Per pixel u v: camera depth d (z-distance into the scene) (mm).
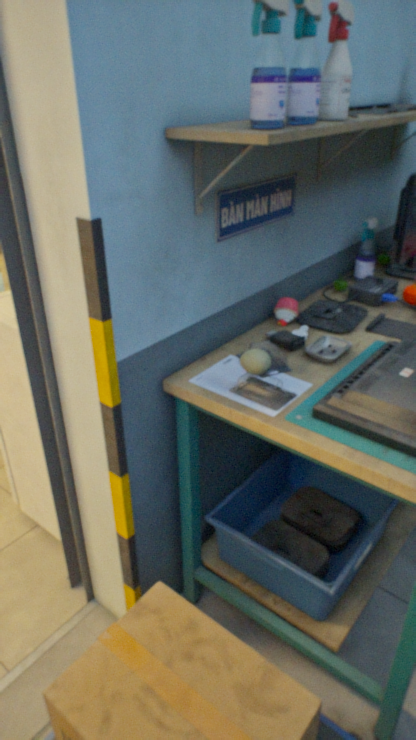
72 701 959
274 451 1873
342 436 1021
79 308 1062
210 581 1493
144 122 959
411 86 1838
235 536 1402
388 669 1421
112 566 1446
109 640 1063
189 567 1522
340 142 1560
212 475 1568
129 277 1049
